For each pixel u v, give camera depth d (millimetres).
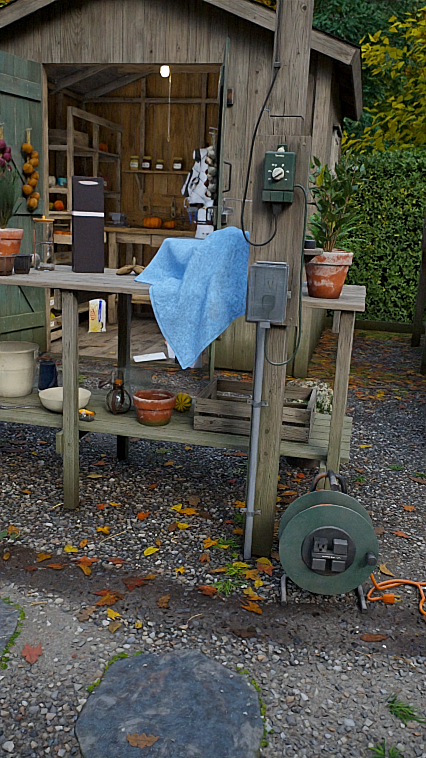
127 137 6254
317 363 4838
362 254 6380
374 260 6456
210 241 2026
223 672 1529
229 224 4257
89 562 1971
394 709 1440
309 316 4259
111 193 6338
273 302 1738
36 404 2505
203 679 1502
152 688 1465
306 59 1717
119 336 2684
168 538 2145
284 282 1716
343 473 2778
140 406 2288
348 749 1331
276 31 1712
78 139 5377
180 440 2217
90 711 1390
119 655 1571
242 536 2196
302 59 1713
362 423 3488
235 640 1651
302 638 1673
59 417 2364
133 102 6123
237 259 1984
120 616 1733
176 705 1419
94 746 1300
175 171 5989
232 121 4109
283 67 1727
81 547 2067
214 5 3863
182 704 1422
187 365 2054
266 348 1822
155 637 1646
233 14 3968
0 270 2220
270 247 1823
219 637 1667
